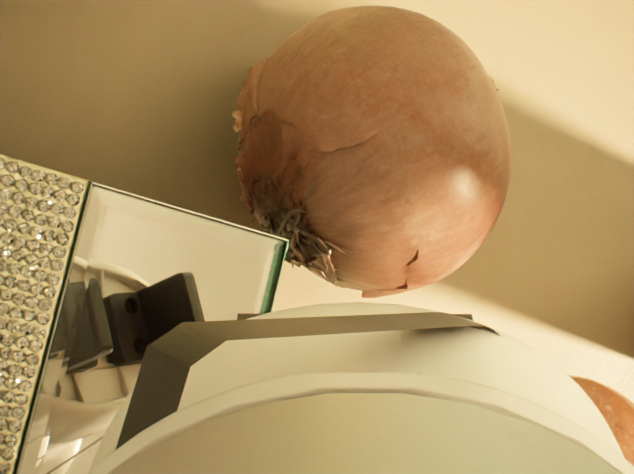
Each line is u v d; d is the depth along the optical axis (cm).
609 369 38.2
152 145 31.1
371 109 26.1
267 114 27.5
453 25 35.3
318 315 14.8
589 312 37.8
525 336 36.6
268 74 28.1
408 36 27.1
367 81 26.3
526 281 36.6
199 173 31.7
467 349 14.1
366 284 28.7
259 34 32.4
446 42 27.5
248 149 28.2
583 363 37.7
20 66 29.5
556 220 37.1
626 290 38.5
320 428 9.5
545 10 36.8
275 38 32.6
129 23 30.7
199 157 31.7
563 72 37.2
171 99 31.3
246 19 32.2
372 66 26.5
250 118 28.3
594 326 37.9
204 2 31.7
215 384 13.6
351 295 33.8
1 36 29.2
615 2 38.1
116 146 30.6
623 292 38.4
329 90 26.5
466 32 35.5
